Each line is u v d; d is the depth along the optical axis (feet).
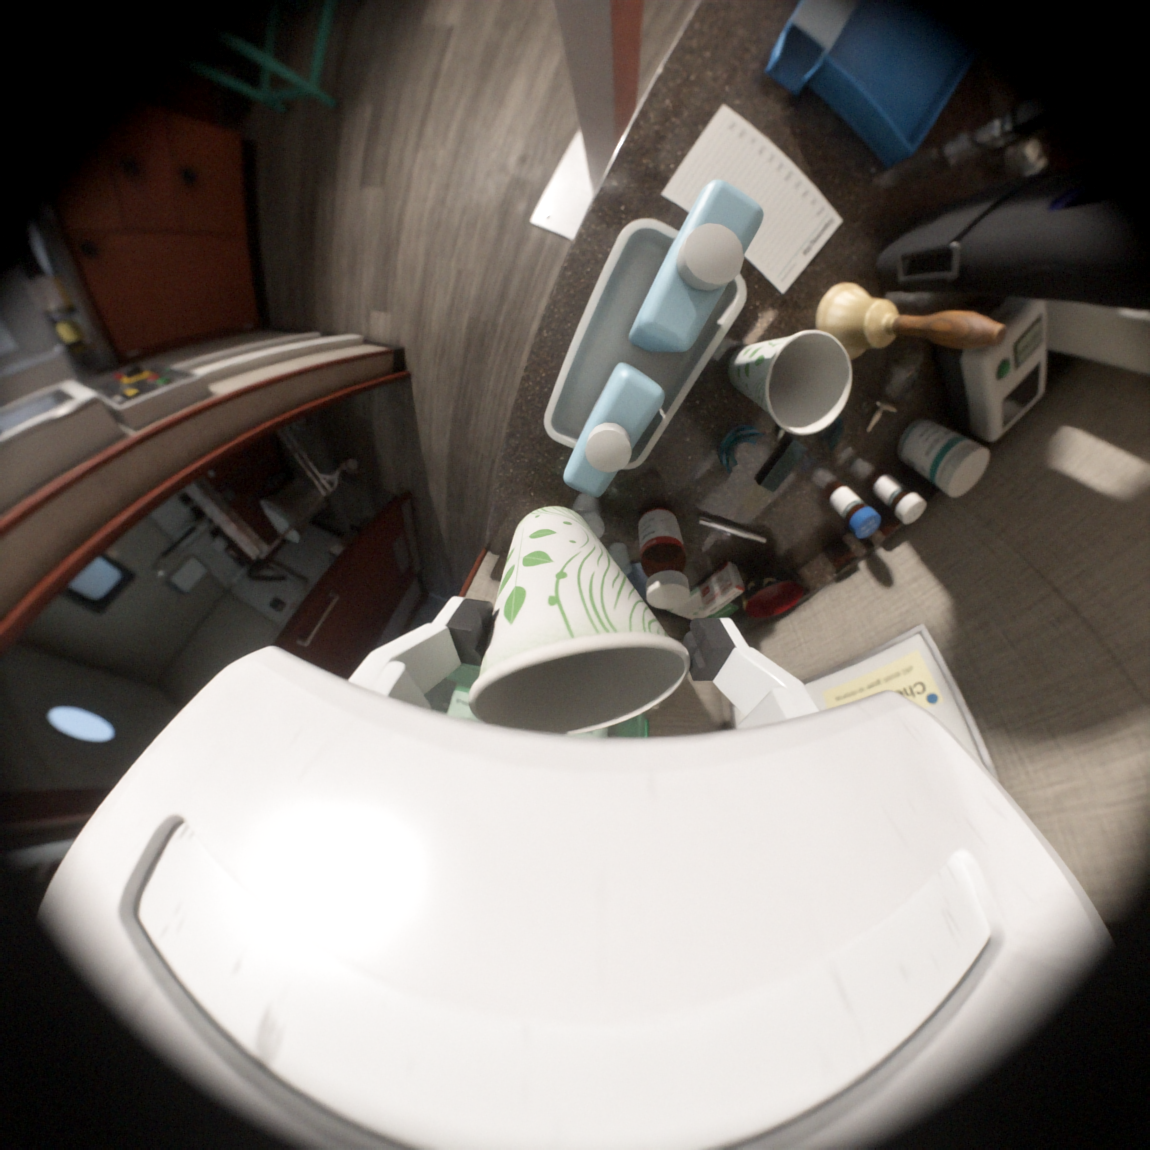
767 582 1.086
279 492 4.021
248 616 3.322
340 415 3.299
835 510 0.911
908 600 0.610
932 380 0.327
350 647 3.834
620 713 0.335
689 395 0.723
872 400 0.505
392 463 4.221
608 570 0.298
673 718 1.294
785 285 0.362
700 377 0.667
